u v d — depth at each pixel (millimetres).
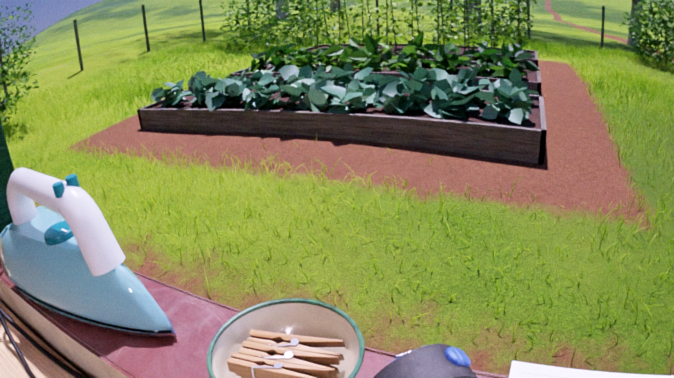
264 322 330
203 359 329
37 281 366
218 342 296
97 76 8052
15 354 395
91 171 3113
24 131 4972
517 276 1655
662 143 2710
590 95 4148
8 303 489
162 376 309
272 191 2498
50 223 404
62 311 369
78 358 386
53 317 371
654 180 2352
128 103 5433
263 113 3600
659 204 1999
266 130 3664
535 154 2764
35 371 375
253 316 325
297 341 290
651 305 1301
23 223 408
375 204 2233
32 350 407
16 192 379
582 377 264
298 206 2247
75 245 359
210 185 2597
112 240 343
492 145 2881
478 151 2947
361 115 3224
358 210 2293
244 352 287
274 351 288
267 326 331
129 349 336
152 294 411
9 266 390
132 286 338
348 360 298
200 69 7666
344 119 3300
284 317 333
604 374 261
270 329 331
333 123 3357
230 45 10093
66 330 354
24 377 363
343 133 3358
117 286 338
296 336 295
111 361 320
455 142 2995
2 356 388
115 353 331
